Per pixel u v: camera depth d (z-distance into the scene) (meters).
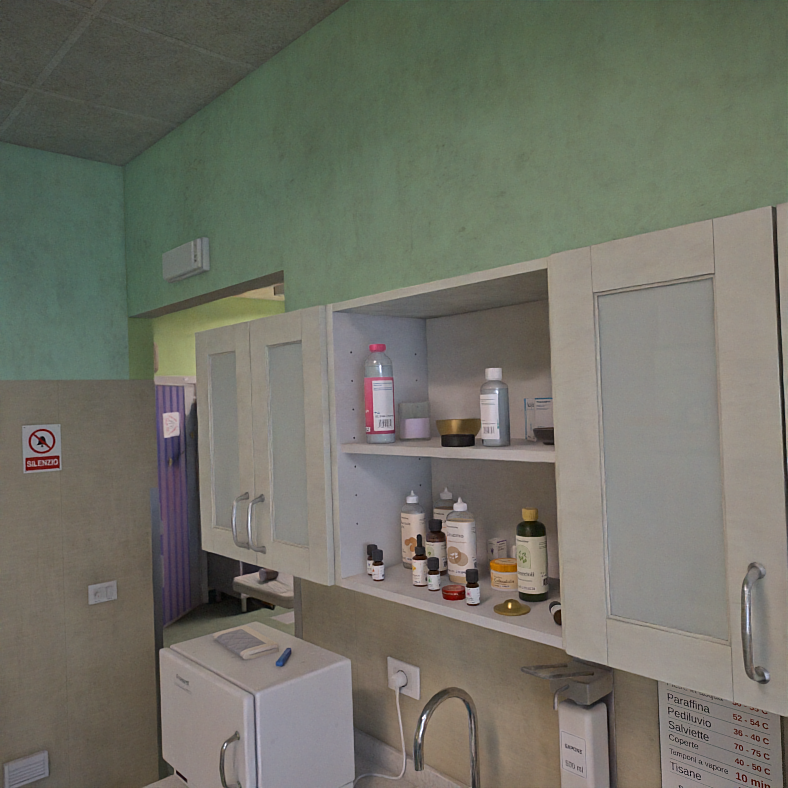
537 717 1.492
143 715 3.141
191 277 2.677
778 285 0.827
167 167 2.820
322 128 2.032
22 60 2.189
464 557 1.404
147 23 2.007
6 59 2.180
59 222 2.972
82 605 2.979
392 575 1.499
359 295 1.919
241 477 1.759
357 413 1.536
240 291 2.579
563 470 1.043
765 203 1.135
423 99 1.719
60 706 2.905
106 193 3.113
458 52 1.630
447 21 1.654
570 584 1.037
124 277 3.155
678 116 1.241
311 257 2.085
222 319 6.827
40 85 2.355
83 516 2.994
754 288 0.836
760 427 0.834
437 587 1.358
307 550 1.547
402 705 1.813
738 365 0.852
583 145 1.385
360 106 1.901
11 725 2.778
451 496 1.599
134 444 3.157
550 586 1.366
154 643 3.188
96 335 3.061
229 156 2.442
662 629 0.935
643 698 1.308
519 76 1.500
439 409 1.665
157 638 3.197
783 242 0.811
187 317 6.576
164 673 1.783
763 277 0.828
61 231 2.976
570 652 1.039
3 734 2.757
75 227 3.016
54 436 2.922
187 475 6.346
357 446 1.459
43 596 2.875
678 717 1.251
